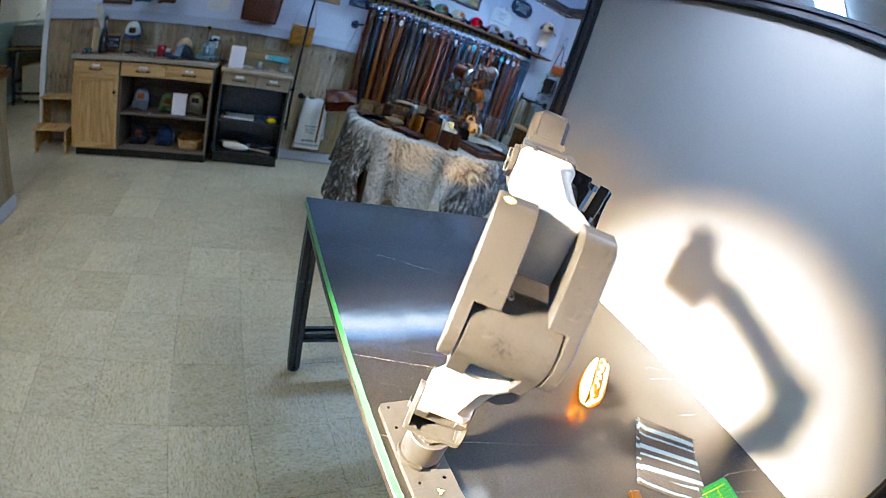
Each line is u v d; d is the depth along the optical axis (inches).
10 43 101.85
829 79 20.30
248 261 81.47
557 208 10.72
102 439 35.06
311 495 41.52
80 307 51.03
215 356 55.93
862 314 17.97
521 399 27.17
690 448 25.25
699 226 34.41
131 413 40.58
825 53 20.13
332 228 42.30
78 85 84.77
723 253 31.71
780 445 22.67
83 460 31.14
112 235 70.95
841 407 18.13
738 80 29.46
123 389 43.04
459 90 101.13
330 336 58.25
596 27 47.06
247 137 135.10
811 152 23.01
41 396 34.36
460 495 18.37
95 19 87.49
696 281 34.33
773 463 22.75
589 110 48.92
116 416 38.97
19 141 89.43
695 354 33.35
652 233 39.82
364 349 27.42
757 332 27.44
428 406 16.97
